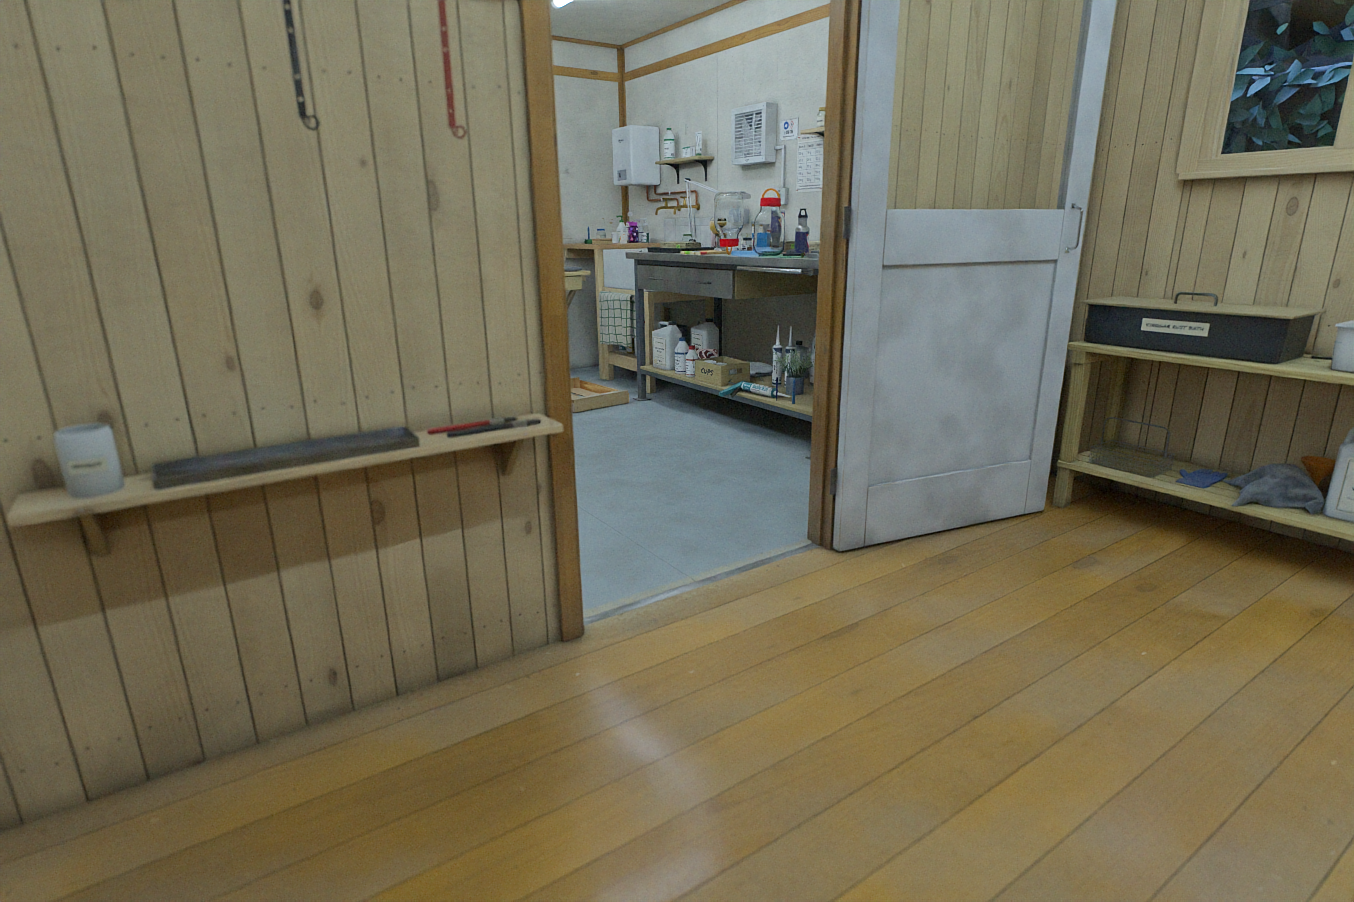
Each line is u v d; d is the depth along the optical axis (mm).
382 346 1511
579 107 5265
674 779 1443
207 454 1379
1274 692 1691
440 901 1185
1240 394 2578
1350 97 2220
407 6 1397
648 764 1484
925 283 2288
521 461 1749
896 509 2472
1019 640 1913
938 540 2526
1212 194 2546
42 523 1263
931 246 2246
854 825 1327
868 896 1186
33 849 1294
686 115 4856
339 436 1488
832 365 2309
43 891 1211
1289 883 1202
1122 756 1493
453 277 1560
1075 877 1217
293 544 1502
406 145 1449
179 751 1470
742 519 2726
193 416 1352
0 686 1282
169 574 1389
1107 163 2803
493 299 1620
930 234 2233
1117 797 1386
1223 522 2654
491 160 1548
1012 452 2629
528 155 1590
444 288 1555
